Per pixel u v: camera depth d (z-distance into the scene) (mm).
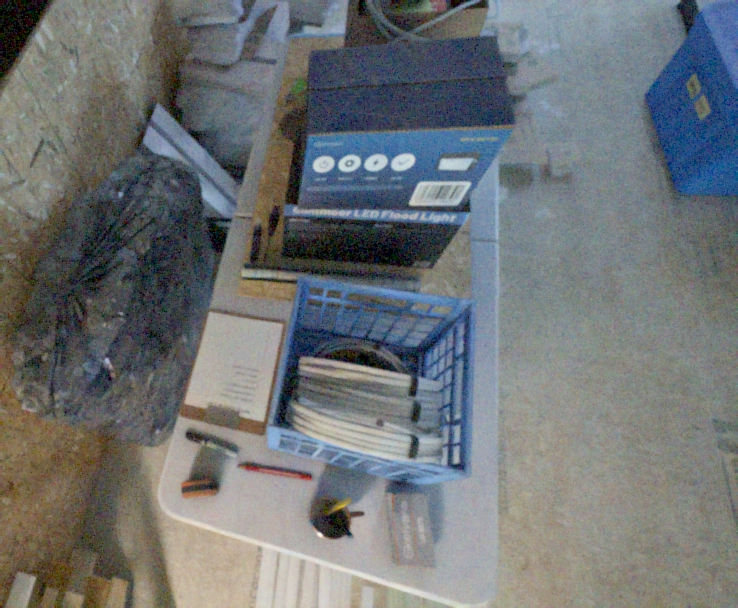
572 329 1663
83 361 876
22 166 1035
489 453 898
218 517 943
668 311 1626
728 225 1716
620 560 1352
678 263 1691
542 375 1615
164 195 1107
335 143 776
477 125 699
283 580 1485
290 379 1041
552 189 1924
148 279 1026
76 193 1286
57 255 1011
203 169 1846
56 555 1518
